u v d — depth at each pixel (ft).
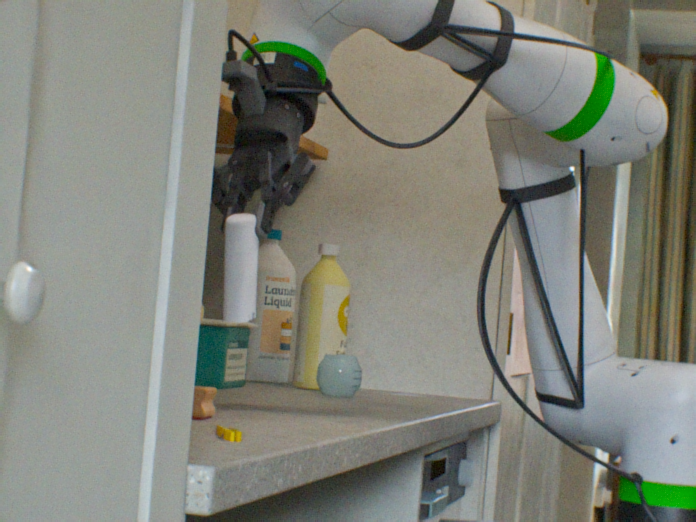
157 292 3.844
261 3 6.412
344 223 9.780
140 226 3.701
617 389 7.229
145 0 3.627
